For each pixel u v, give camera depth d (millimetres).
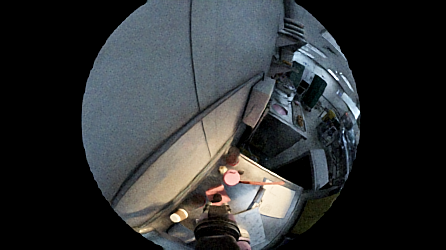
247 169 407
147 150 62
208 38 54
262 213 208
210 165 319
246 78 199
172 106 71
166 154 91
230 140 405
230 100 184
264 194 291
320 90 1500
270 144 975
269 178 357
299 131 590
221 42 70
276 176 353
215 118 166
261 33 123
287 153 1284
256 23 82
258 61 214
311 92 1985
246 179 367
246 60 145
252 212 219
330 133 980
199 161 218
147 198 70
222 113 183
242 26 70
